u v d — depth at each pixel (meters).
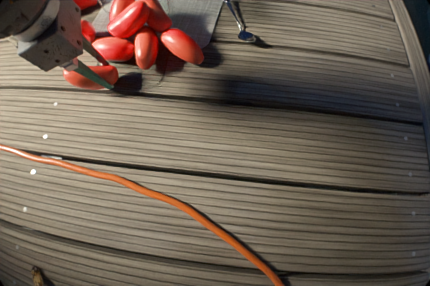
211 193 0.318
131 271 0.289
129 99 0.369
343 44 0.395
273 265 0.287
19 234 0.304
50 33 0.203
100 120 0.358
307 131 0.344
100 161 0.351
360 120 0.348
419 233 0.289
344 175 0.322
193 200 0.316
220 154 0.336
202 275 0.286
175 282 0.284
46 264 0.291
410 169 0.321
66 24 0.222
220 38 0.403
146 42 0.348
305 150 0.335
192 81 0.376
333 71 0.377
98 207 0.315
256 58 0.388
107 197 0.319
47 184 0.327
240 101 0.365
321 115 0.352
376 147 0.333
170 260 0.309
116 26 0.340
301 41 0.398
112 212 0.313
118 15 0.339
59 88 0.386
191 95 0.368
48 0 0.193
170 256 0.294
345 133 0.342
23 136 0.354
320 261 0.286
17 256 0.293
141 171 0.330
